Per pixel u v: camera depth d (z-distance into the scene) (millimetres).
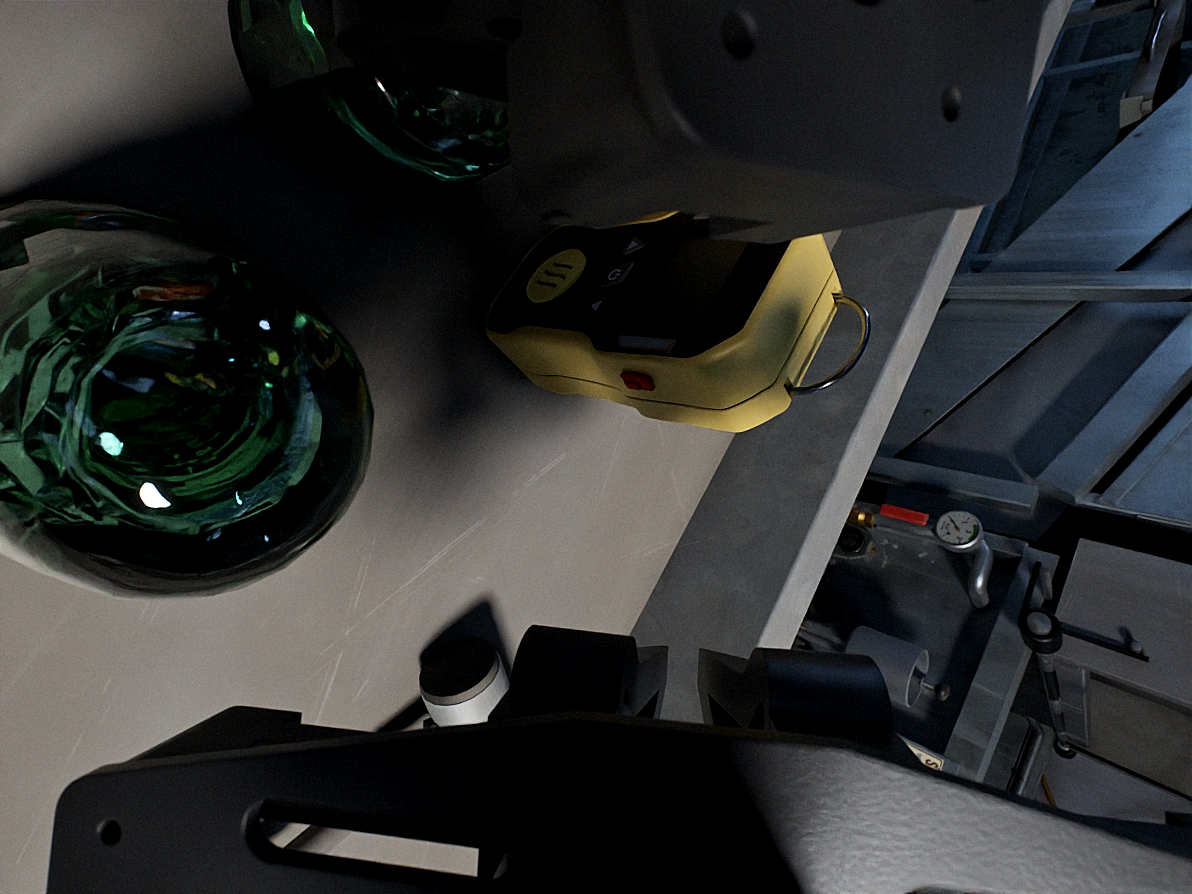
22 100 140
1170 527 919
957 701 949
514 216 237
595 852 64
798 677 102
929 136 51
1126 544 1552
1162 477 938
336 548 210
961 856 60
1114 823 75
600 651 107
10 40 137
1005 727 1515
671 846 63
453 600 248
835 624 1073
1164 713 1388
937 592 1042
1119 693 1446
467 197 222
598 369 194
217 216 170
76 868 71
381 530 220
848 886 61
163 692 180
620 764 64
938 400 1203
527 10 52
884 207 57
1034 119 3225
